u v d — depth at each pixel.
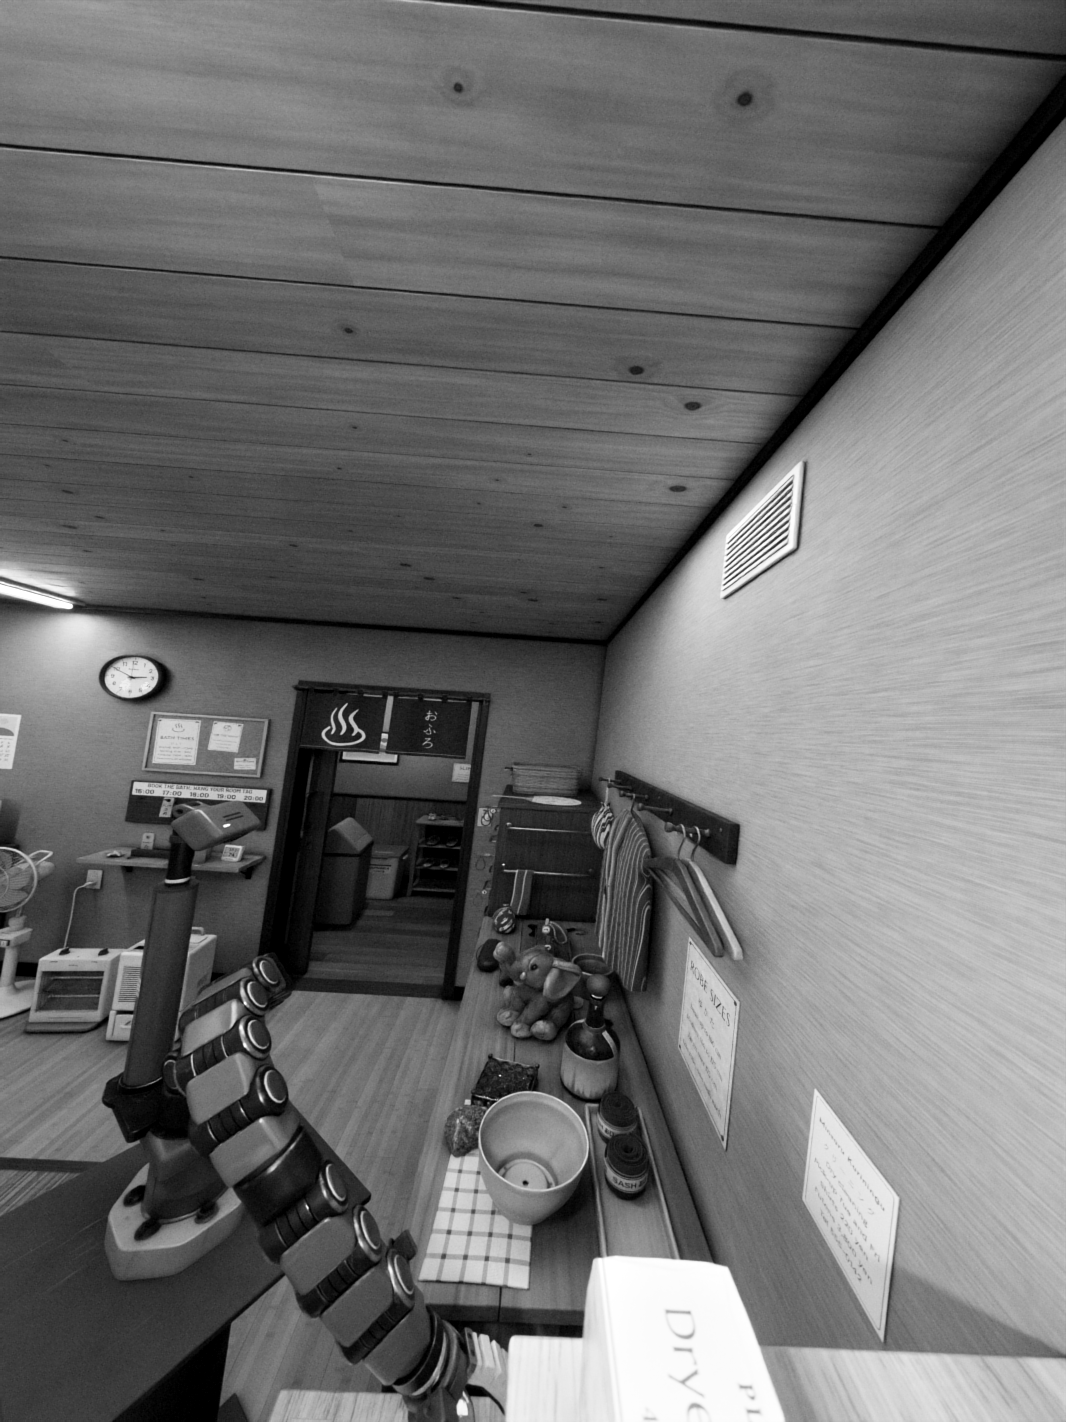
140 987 0.632
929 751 0.374
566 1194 0.605
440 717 2.266
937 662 0.376
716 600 0.889
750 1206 0.543
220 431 0.794
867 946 0.414
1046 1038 0.271
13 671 2.270
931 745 0.373
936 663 0.377
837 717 0.492
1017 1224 0.274
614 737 1.814
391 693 2.243
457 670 2.318
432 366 0.620
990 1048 0.301
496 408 0.691
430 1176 0.677
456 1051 0.941
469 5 0.307
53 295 0.548
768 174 0.387
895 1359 0.236
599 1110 0.789
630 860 1.001
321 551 1.337
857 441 0.515
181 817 0.621
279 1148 0.366
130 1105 0.603
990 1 0.291
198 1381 0.574
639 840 1.006
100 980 1.936
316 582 1.650
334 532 1.194
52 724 2.261
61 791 2.246
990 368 0.360
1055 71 0.319
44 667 2.274
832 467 0.557
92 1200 0.616
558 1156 0.698
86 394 0.721
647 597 1.495
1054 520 0.301
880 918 0.403
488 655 2.325
